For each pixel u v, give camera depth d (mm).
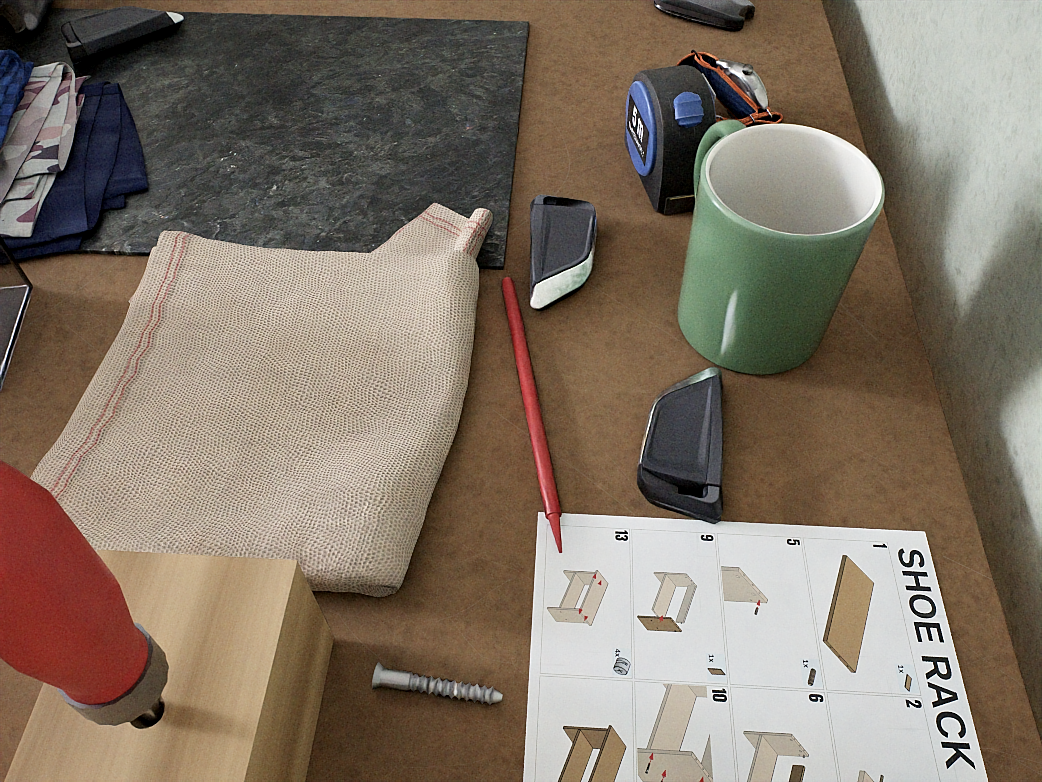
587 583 362
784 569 366
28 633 185
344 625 352
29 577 173
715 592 359
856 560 368
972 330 456
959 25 487
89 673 210
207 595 285
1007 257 423
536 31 628
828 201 414
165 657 248
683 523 379
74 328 452
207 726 259
